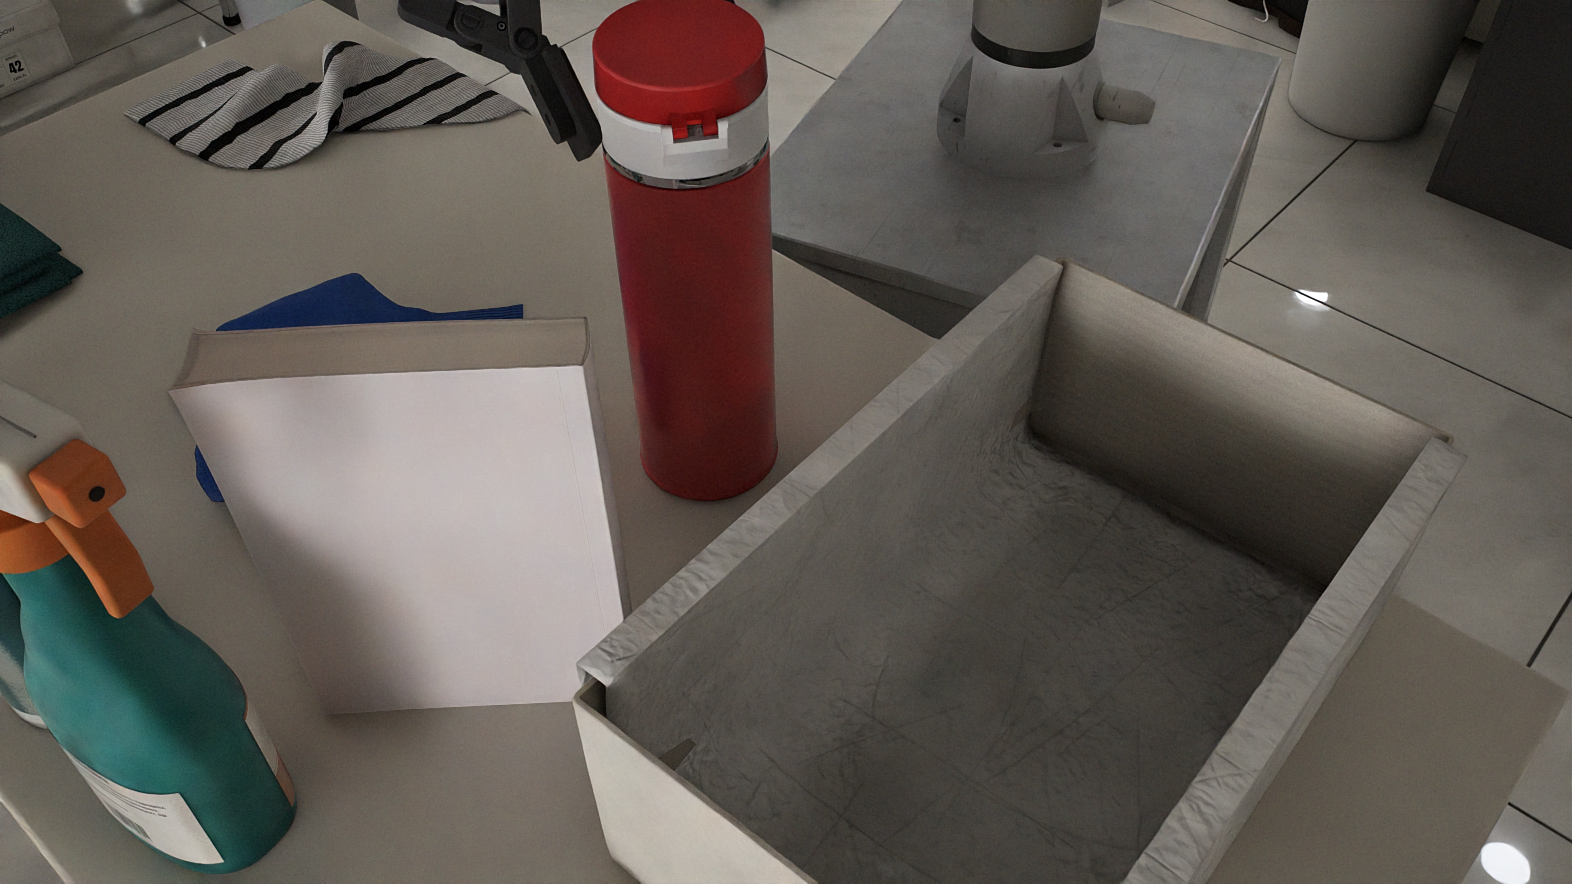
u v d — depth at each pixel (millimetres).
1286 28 2424
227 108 852
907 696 555
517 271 756
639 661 444
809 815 517
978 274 913
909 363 702
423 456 450
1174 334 570
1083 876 499
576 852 512
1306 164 2142
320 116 839
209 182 818
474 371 424
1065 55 942
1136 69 1096
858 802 521
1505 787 529
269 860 510
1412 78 2093
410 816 523
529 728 550
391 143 846
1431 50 2059
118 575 385
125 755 445
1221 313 1891
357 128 853
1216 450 591
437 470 455
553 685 550
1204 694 554
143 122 859
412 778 534
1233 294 1919
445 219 791
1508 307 1896
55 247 753
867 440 508
